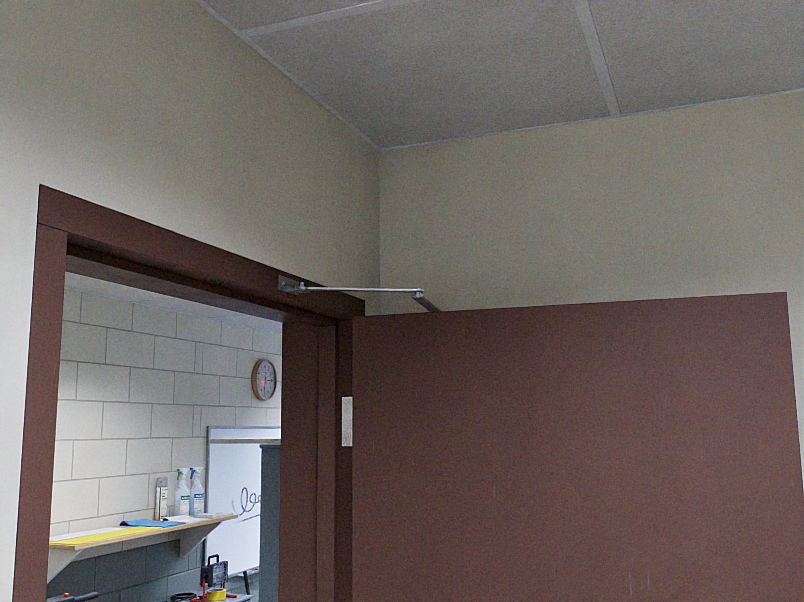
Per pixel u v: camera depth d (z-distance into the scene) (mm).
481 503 1680
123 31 1177
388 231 2059
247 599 4670
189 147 1312
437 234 2008
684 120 1827
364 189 1992
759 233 1734
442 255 1995
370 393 1799
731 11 1410
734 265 1743
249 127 1494
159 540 4673
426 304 1689
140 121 1200
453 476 1708
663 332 1609
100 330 4329
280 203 1586
